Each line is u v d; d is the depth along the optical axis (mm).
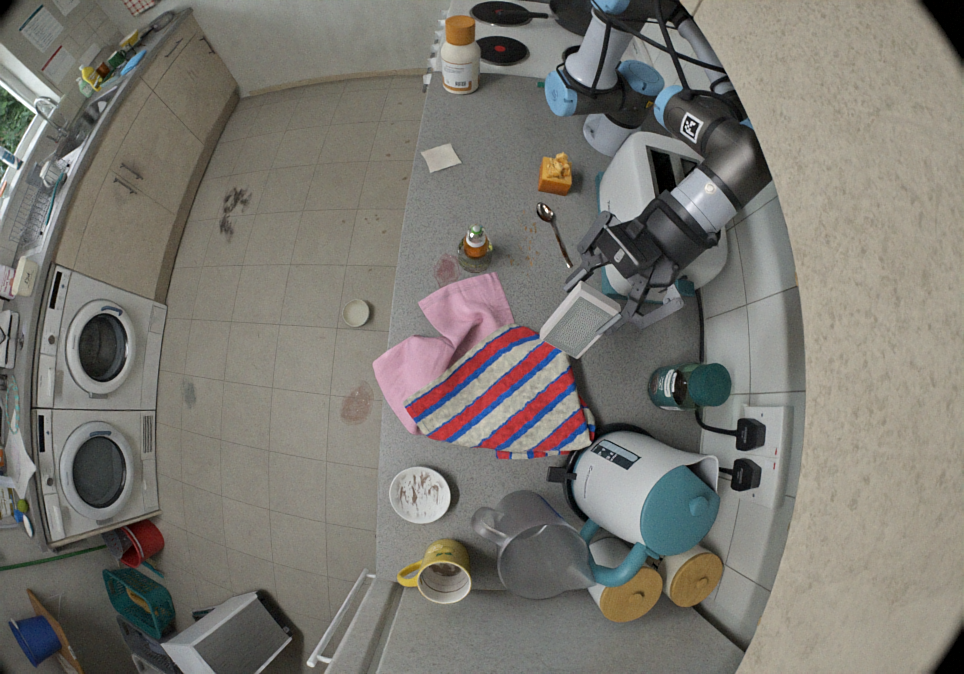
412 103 1702
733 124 234
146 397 1369
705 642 312
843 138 62
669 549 327
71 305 841
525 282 607
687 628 361
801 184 92
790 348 366
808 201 90
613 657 331
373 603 473
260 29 1207
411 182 635
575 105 485
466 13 752
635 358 590
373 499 1416
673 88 283
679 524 328
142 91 889
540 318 599
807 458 89
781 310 387
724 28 106
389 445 568
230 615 1002
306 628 1302
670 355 591
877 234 57
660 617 412
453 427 557
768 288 415
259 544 1369
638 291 345
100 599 952
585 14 748
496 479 561
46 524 558
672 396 489
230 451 1434
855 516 57
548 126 659
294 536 1382
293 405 1470
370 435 1455
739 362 486
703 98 264
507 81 679
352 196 1612
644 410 577
